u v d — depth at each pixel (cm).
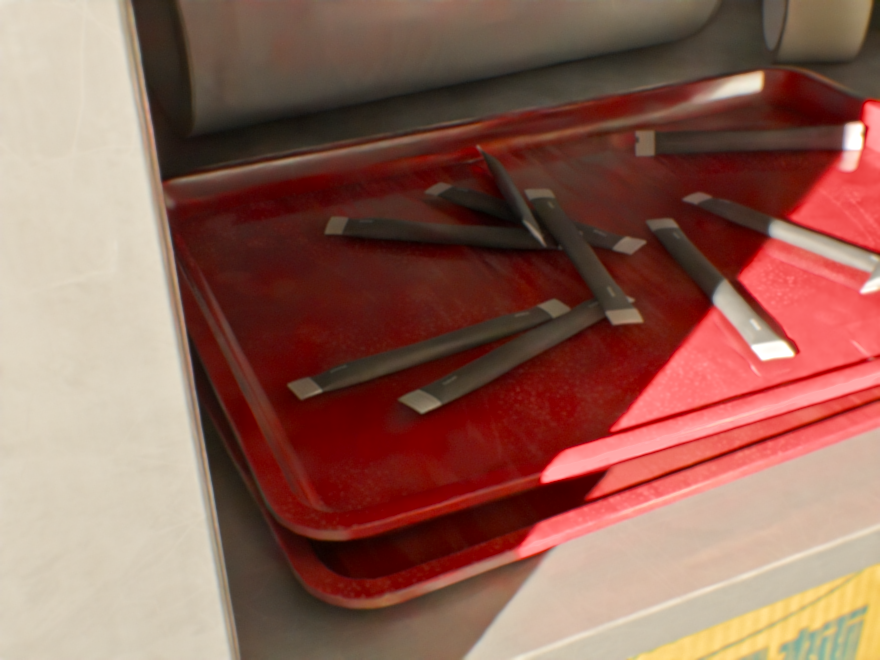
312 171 54.7
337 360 41.6
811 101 61.2
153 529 19.8
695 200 51.0
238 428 35.7
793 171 54.7
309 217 51.9
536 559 35.5
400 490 35.2
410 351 40.8
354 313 44.5
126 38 15.7
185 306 42.3
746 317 42.1
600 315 42.8
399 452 36.9
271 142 65.3
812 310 43.7
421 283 46.4
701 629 35.0
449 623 33.3
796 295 44.7
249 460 34.4
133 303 17.6
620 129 59.7
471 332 41.7
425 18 64.4
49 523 18.9
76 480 18.7
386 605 34.0
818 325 42.8
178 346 18.4
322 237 50.2
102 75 15.8
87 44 15.5
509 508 37.1
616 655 33.9
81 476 18.7
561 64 75.5
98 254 17.0
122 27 15.6
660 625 34.0
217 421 39.1
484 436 37.5
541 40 69.3
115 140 16.3
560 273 46.8
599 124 59.6
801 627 48.9
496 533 36.1
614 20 70.8
